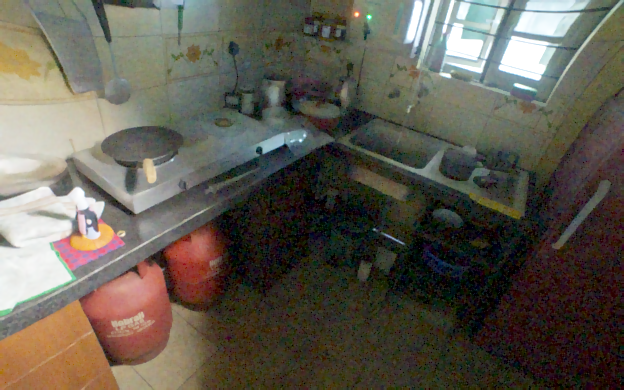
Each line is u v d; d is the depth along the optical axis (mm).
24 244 783
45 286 708
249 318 1630
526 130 1585
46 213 849
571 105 1444
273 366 1445
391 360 1552
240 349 1488
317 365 1480
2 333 670
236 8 1482
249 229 1558
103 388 968
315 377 1432
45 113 1030
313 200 1790
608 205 1034
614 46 1326
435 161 1566
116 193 938
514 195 1412
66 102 1060
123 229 891
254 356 1471
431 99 1779
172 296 1664
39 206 866
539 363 1414
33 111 1010
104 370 940
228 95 1599
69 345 806
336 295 1830
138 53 1187
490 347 1523
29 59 969
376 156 1514
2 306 662
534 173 1636
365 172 1629
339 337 1617
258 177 1219
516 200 1368
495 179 1469
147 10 1150
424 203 1453
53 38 961
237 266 1770
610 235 1067
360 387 1422
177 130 1263
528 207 1334
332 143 1572
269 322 1628
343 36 1841
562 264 1183
